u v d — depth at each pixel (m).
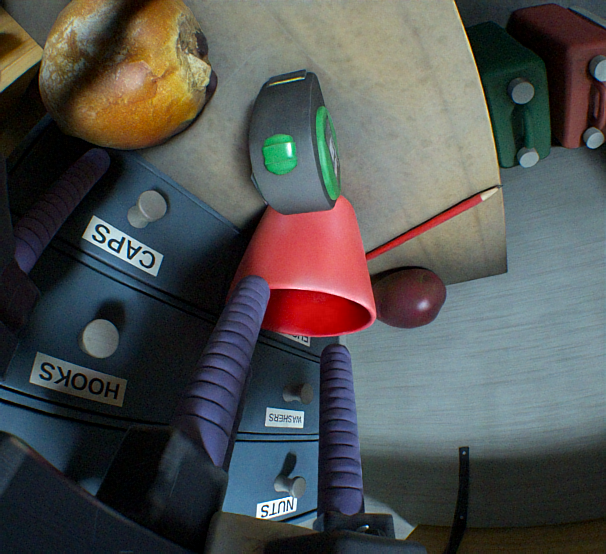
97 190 0.161
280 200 0.143
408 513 0.528
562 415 0.446
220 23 0.112
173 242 0.210
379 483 0.601
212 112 0.164
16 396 0.097
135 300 0.175
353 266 0.186
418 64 0.128
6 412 0.089
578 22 0.388
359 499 0.082
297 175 0.129
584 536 0.253
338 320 0.246
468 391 0.593
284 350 0.299
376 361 0.762
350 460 0.094
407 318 0.285
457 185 0.205
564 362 0.490
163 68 0.099
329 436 0.104
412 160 0.190
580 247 0.556
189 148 0.191
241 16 0.109
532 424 0.477
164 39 0.090
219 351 0.087
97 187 0.161
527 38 0.536
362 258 0.203
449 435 0.571
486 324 0.636
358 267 0.191
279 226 0.193
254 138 0.124
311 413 0.308
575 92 0.464
